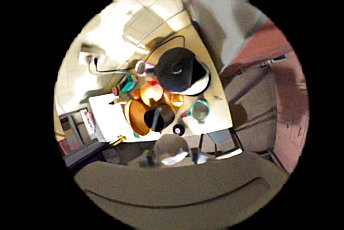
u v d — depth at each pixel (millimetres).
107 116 468
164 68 175
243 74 926
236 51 138
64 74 144
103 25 122
